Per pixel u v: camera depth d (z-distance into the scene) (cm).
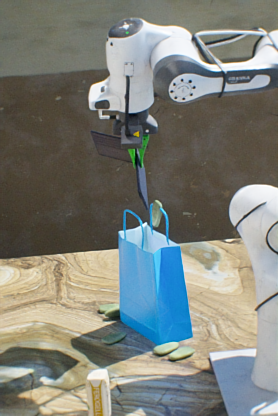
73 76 429.2
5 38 422.2
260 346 217.4
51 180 441.6
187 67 207.7
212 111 438.6
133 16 423.9
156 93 223.2
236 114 439.9
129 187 445.5
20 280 282.9
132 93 218.4
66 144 437.5
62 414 215.2
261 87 215.3
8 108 430.9
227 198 450.7
